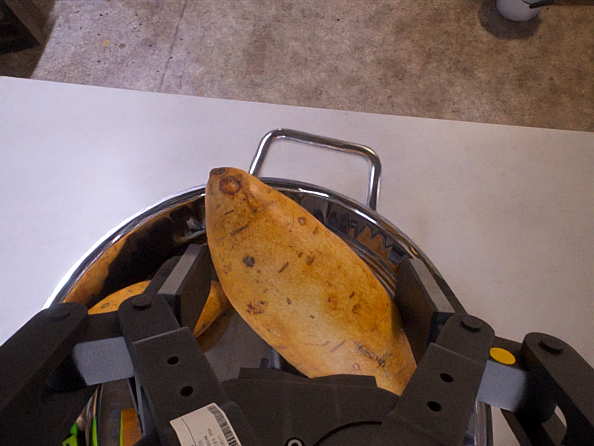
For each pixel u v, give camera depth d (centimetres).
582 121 132.8
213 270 30.1
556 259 29.7
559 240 30.2
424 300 11.8
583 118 133.2
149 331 9.2
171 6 161.9
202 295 13.7
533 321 28.0
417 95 139.8
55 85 38.1
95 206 32.9
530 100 137.0
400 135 34.5
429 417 6.8
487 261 29.8
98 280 24.6
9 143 35.7
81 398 9.7
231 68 148.1
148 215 24.3
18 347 8.4
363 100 139.9
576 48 144.9
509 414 10.3
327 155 34.0
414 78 142.8
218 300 26.9
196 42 153.8
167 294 10.9
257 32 154.6
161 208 24.4
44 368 8.1
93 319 10.2
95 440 25.7
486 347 9.5
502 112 135.5
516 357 10.0
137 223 24.1
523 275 29.3
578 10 151.9
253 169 26.7
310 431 7.1
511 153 33.3
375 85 142.3
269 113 35.9
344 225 26.7
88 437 25.5
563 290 28.8
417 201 31.9
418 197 32.1
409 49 148.2
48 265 31.1
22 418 7.5
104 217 32.5
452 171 32.9
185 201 24.7
